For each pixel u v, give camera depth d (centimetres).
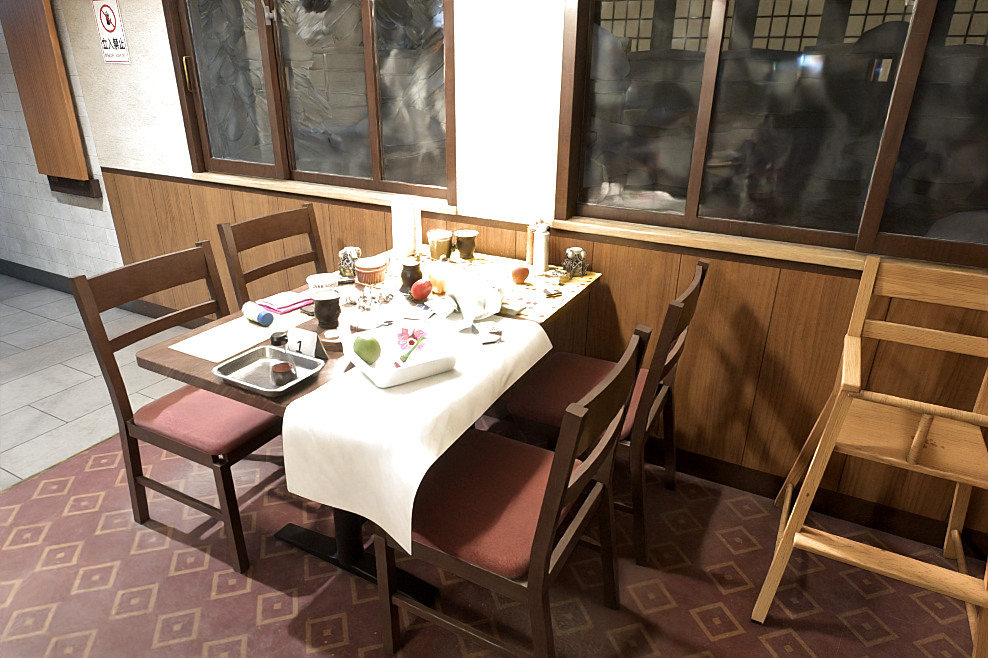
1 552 191.0
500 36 206.2
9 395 279.2
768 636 165.6
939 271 160.1
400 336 153.3
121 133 317.8
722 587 180.9
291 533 196.3
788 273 189.3
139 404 273.0
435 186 250.8
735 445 217.2
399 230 227.7
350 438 123.5
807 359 195.5
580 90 206.3
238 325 170.8
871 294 180.6
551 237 222.9
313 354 147.5
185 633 164.8
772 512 211.3
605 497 160.8
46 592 176.9
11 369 302.3
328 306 166.8
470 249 227.3
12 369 302.3
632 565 188.5
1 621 167.7
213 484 222.4
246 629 166.1
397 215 225.7
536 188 219.1
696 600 176.4
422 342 153.9
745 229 198.9
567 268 211.7
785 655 160.3
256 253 300.7
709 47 185.8
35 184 373.1
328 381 141.9
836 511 208.2
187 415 179.6
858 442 157.1
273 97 266.9
